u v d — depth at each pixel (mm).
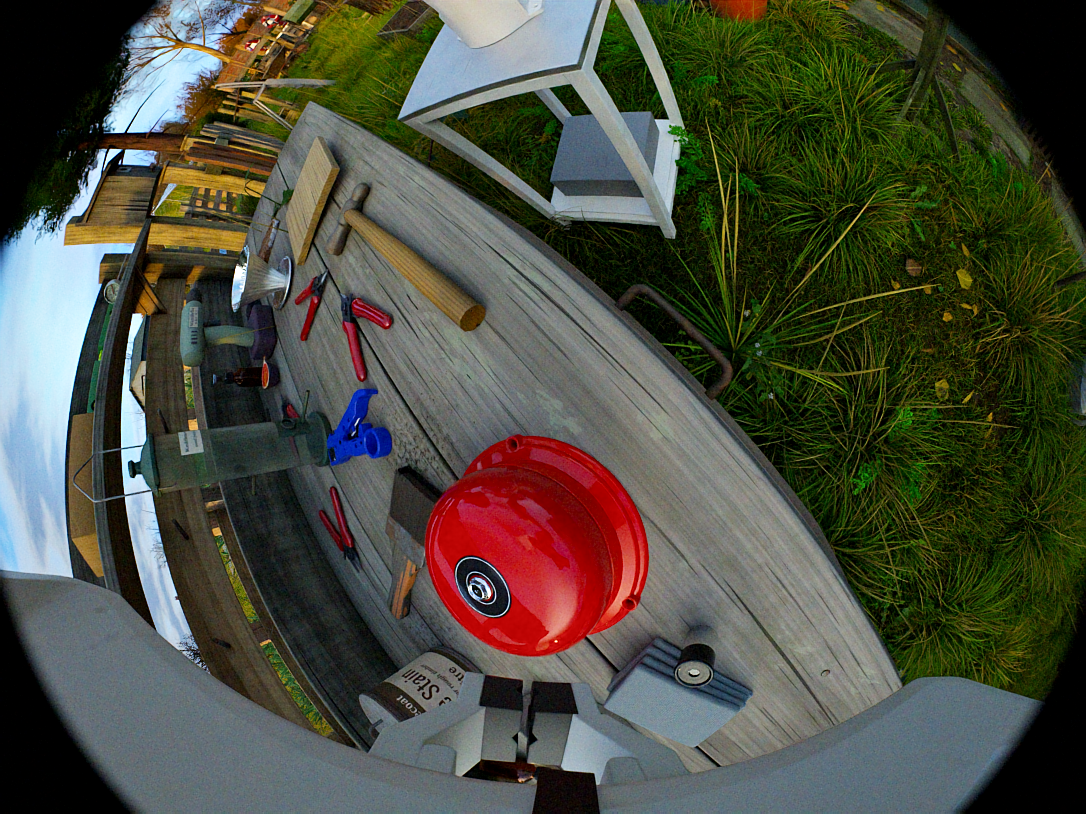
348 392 395
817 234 714
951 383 533
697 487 214
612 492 235
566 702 63
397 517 338
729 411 845
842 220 649
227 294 681
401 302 332
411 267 287
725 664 208
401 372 339
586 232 1052
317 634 393
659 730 208
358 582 447
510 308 269
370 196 356
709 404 246
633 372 228
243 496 449
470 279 286
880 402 643
